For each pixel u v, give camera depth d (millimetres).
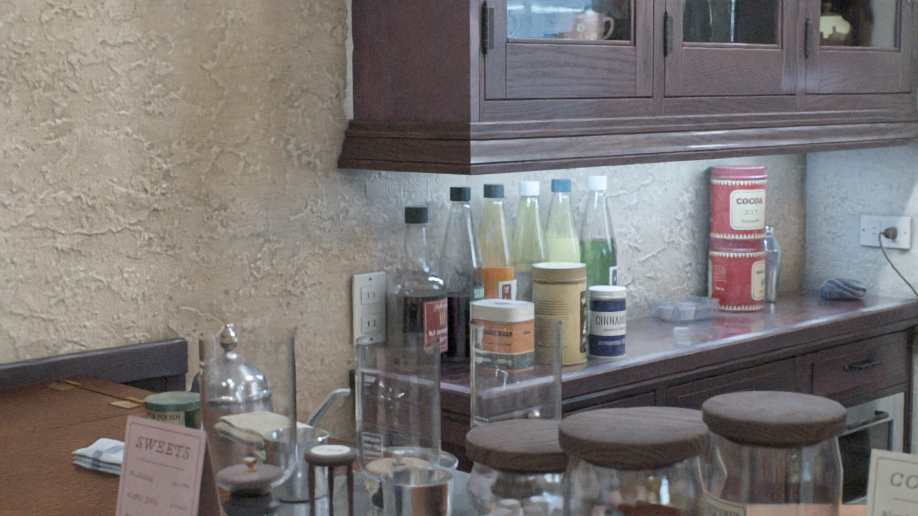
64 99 2016
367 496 1424
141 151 2108
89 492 1446
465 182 2579
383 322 2452
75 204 2041
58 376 2017
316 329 2368
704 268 3101
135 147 2101
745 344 2676
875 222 3218
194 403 1697
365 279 2416
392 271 2471
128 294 2110
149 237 2128
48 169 2010
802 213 3353
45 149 2004
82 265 2058
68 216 2036
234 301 2244
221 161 2211
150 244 2130
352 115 2375
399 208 2473
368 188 2418
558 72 2316
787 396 1171
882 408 3111
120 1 2068
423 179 2506
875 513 1052
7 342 1987
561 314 2443
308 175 2327
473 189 2595
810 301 3156
